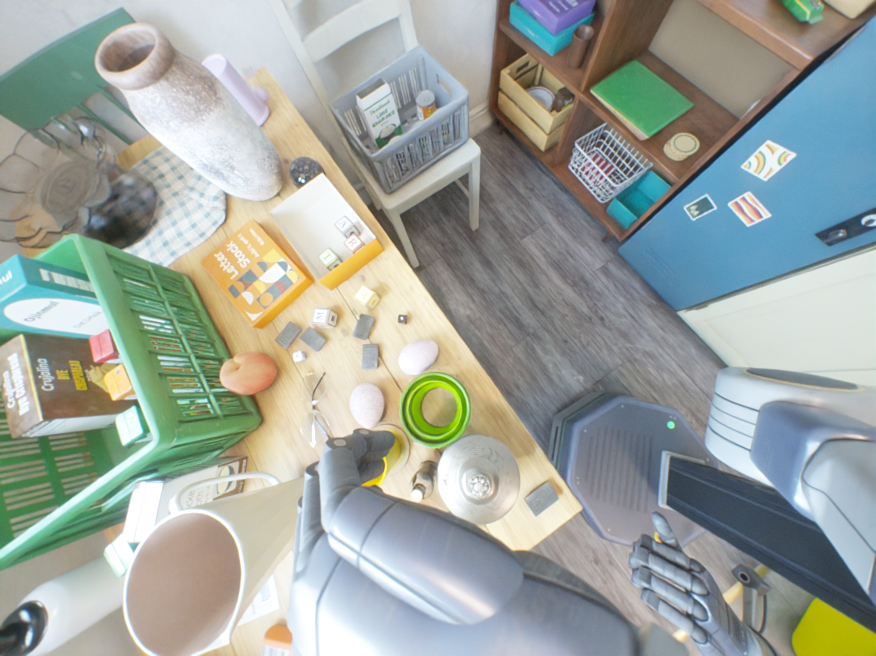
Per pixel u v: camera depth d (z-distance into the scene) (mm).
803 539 484
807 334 770
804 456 155
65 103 601
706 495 681
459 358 474
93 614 352
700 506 691
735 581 959
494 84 1238
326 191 564
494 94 1283
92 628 415
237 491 446
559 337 1197
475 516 358
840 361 742
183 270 565
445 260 1325
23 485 378
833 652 820
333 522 79
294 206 544
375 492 87
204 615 282
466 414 399
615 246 1264
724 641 267
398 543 73
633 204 1159
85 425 432
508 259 1297
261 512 308
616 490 835
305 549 87
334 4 764
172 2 613
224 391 446
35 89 565
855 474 121
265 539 291
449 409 457
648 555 309
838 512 128
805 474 149
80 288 387
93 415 426
